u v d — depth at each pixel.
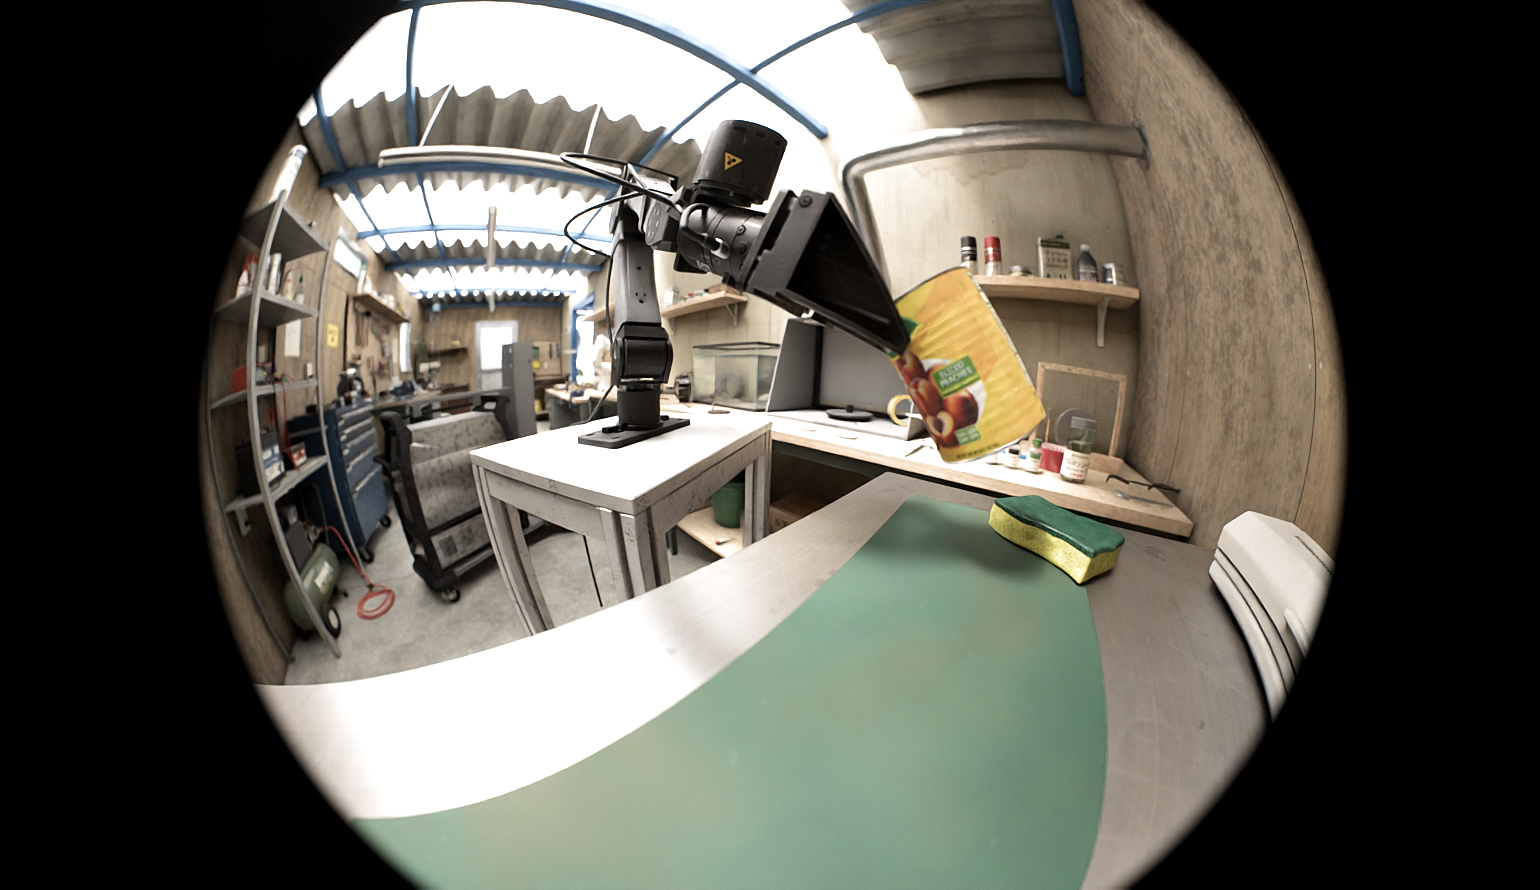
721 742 0.079
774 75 0.819
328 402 0.763
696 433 0.461
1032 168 0.667
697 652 0.124
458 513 0.976
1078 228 0.634
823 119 1.121
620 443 0.362
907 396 0.990
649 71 0.718
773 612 0.154
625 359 0.379
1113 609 0.112
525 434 1.452
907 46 0.548
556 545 1.505
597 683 0.097
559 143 1.067
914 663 0.114
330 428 0.574
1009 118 0.631
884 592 0.167
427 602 0.790
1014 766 0.052
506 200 1.483
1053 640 0.106
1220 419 0.186
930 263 1.058
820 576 0.187
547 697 0.082
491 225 1.220
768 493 0.623
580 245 0.356
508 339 4.650
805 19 0.512
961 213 0.920
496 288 3.399
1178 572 0.111
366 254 0.956
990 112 0.671
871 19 0.441
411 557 1.004
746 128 0.166
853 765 0.070
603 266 3.405
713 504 1.531
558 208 1.823
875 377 1.182
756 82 0.820
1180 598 0.087
